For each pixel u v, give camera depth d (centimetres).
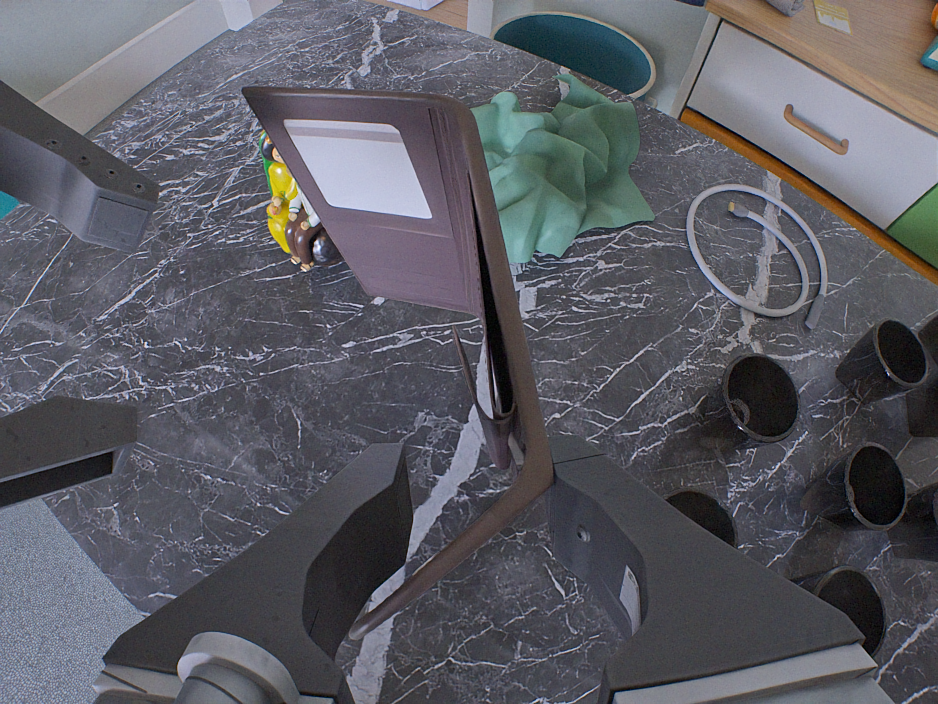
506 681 29.8
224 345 39.2
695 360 40.4
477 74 55.2
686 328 41.7
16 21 121.5
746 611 6.7
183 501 33.7
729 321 42.2
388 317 40.9
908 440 37.9
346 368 38.8
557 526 11.7
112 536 31.9
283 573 8.4
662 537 8.8
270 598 7.8
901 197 55.7
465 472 35.9
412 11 190.2
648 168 49.7
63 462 8.4
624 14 101.5
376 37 58.4
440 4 193.8
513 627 31.4
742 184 49.9
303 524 9.9
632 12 99.9
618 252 44.7
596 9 104.5
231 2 169.6
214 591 7.8
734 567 7.7
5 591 90.1
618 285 43.2
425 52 57.0
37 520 97.7
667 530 9.0
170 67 172.6
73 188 11.8
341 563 9.8
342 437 36.5
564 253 44.3
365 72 54.8
